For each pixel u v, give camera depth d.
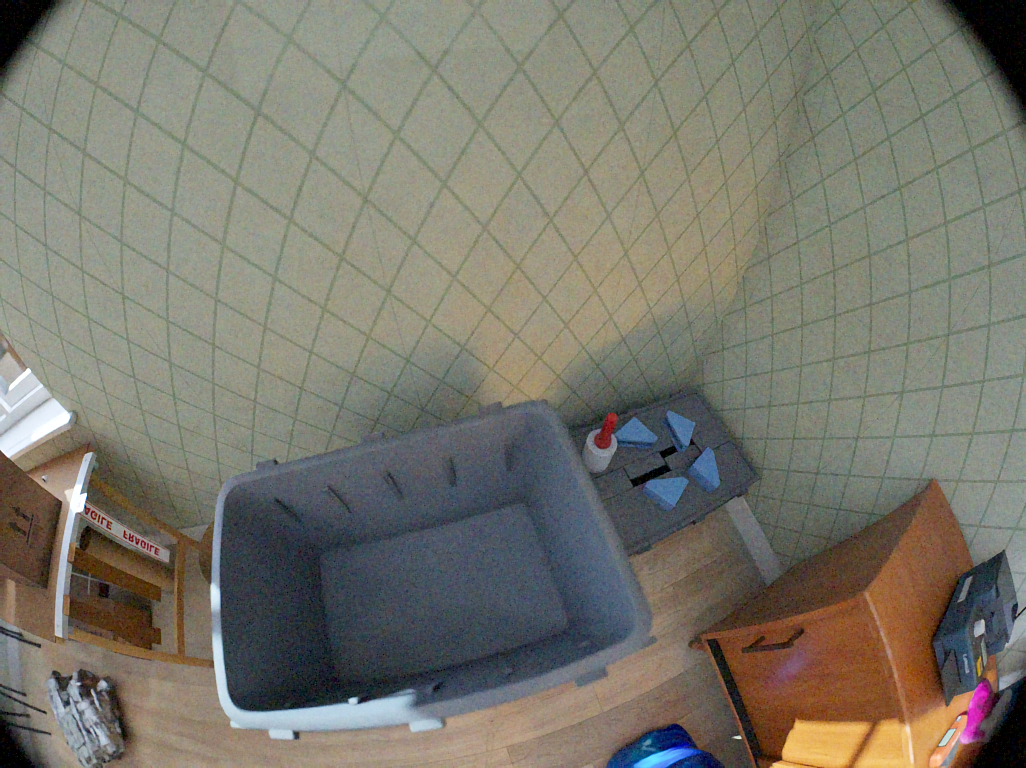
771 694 0.482
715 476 0.885
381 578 0.665
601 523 0.435
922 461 0.409
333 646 0.562
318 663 0.494
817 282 0.646
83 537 0.547
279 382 0.696
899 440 0.478
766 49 0.358
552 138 0.492
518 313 0.776
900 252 0.387
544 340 0.868
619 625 0.388
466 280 0.669
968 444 0.278
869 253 0.471
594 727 0.743
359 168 0.443
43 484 0.405
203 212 0.382
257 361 0.634
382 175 0.465
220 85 0.256
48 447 0.462
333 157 0.415
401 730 0.739
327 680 0.485
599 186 0.584
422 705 0.294
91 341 0.400
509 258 0.659
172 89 0.217
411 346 0.752
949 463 0.330
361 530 0.670
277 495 0.514
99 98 0.140
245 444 0.797
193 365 0.570
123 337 0.442
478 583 0.664
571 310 0.817
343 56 0.304
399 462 0.548
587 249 0.693
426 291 0.659
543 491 0.637
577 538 0.511
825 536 0.723
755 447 1.004
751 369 0.964
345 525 0.639
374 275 0.596
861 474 0.599
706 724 0.690
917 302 0.379
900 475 0.474
